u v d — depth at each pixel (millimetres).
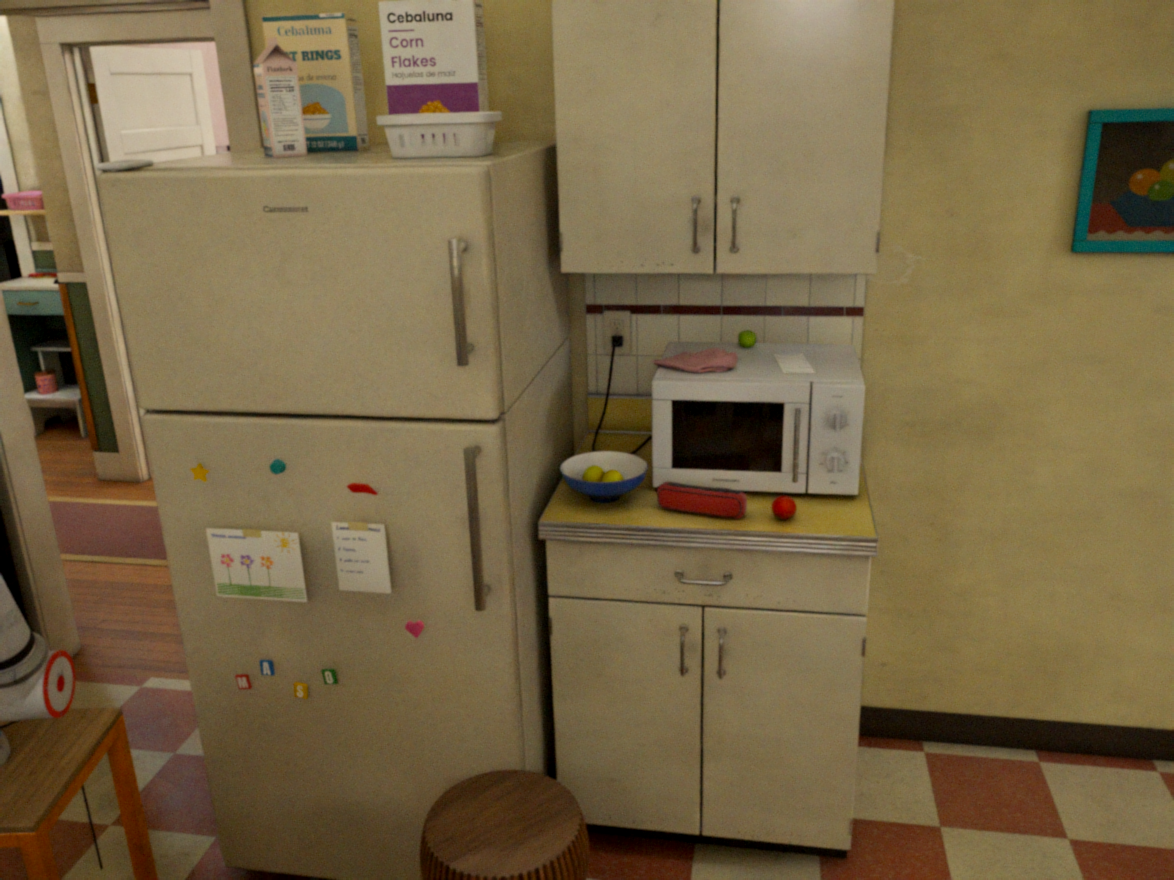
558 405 2474
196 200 1886
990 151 2356
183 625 2222
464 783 2087
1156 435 2503
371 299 1890
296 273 1899
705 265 2232
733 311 2579
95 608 3789
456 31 2132
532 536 2244
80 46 4391
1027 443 2566
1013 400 2536
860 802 2660
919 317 2510
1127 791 2671
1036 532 2638
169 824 2656
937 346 2526
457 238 1773
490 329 1871
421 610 2099
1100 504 2584
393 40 2163
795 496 2282
